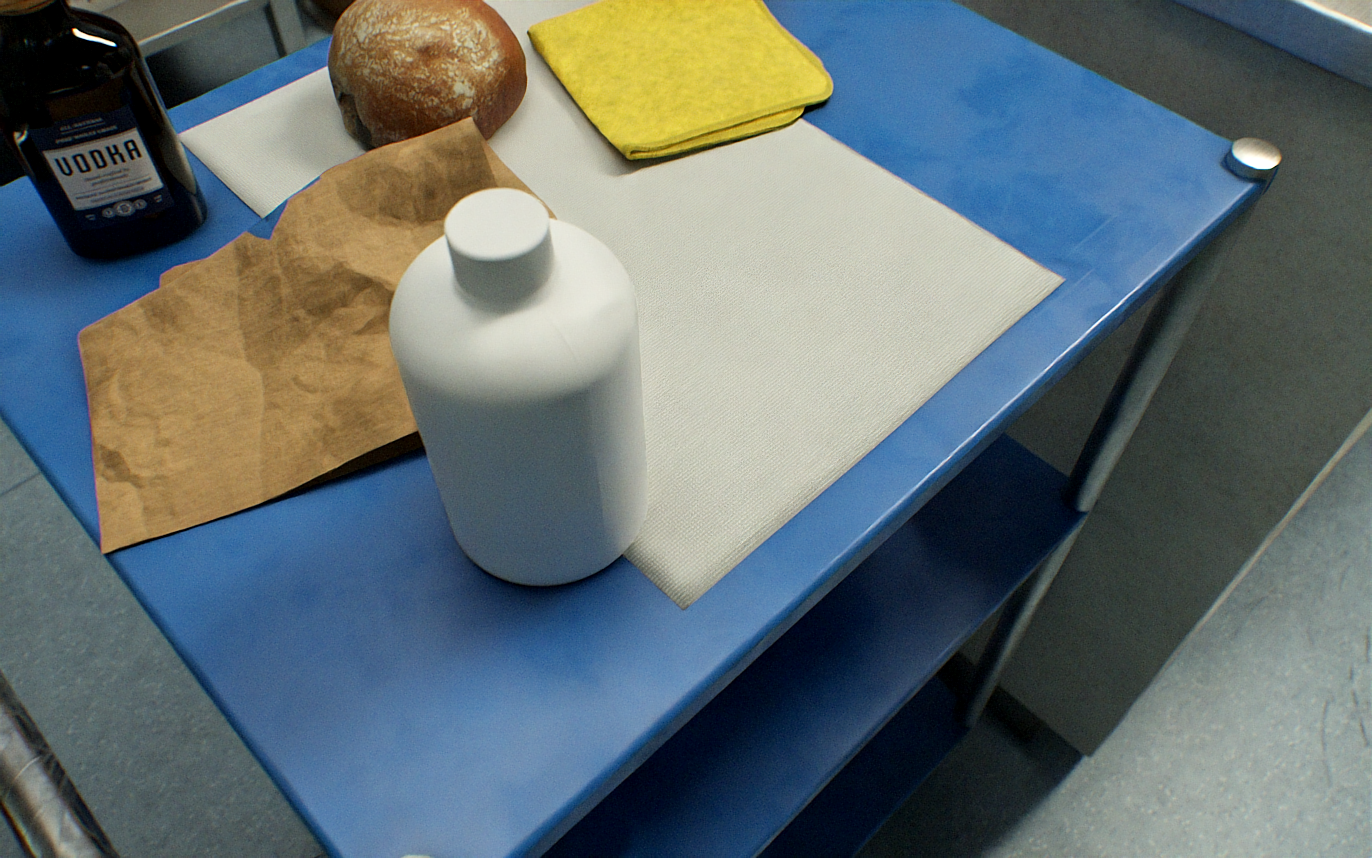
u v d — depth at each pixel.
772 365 0.481
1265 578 1.392
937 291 0.509
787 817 0.669
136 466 0.439
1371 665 1.320
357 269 0.466
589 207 0.543
